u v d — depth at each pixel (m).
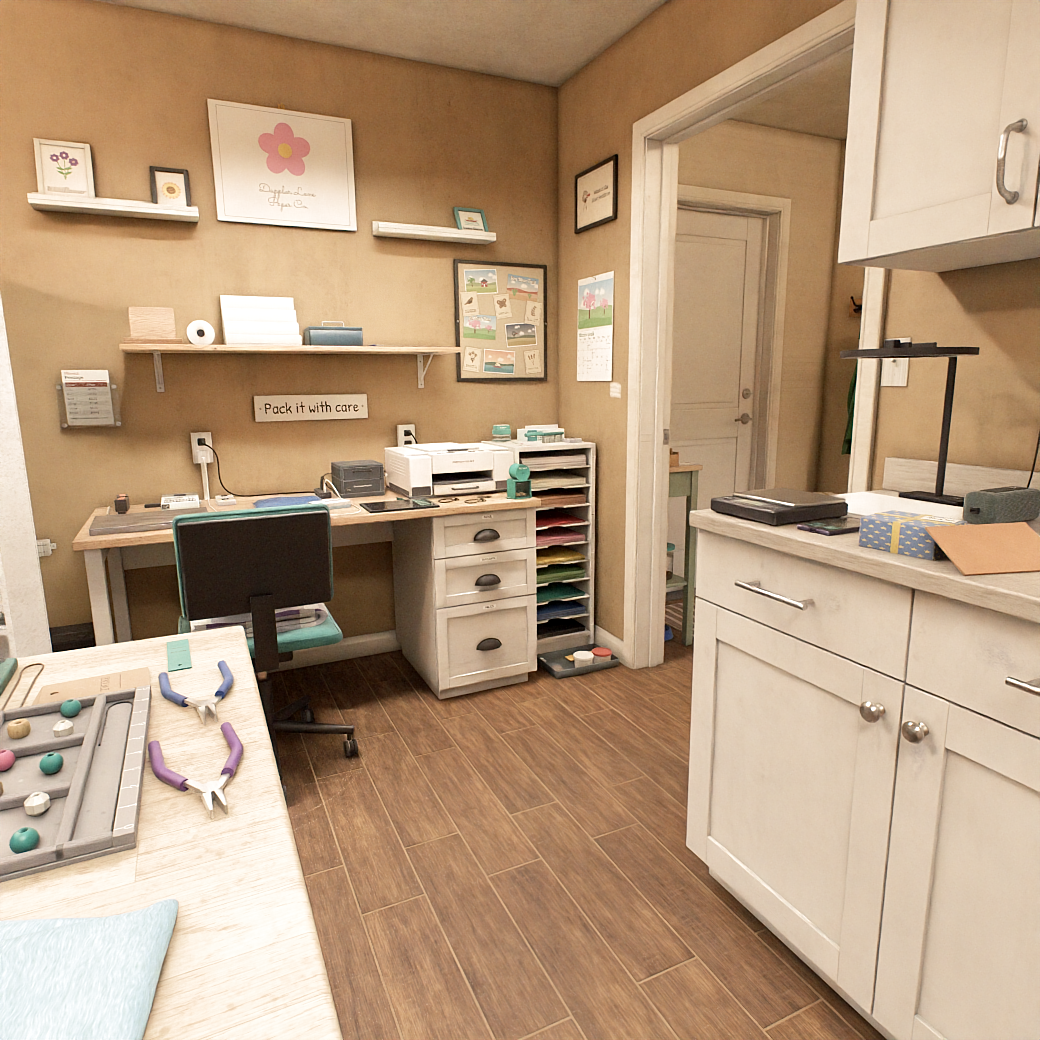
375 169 2.761
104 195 2.397
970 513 1.304
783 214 3.655
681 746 2.280
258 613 1.887
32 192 2.302
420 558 2.629
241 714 0.613
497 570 2.601
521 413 3.209
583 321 2.999
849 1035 1.273
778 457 3.937
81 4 2.285
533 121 3.004
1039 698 0.907
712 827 1.558
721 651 1.476
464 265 2.970
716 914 1.564
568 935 1.510
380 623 3.084
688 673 2.843
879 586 1.107
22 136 2.277
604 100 2.720
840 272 3.831
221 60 2.478
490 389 3.124
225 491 2.720
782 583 1.293
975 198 1.203
